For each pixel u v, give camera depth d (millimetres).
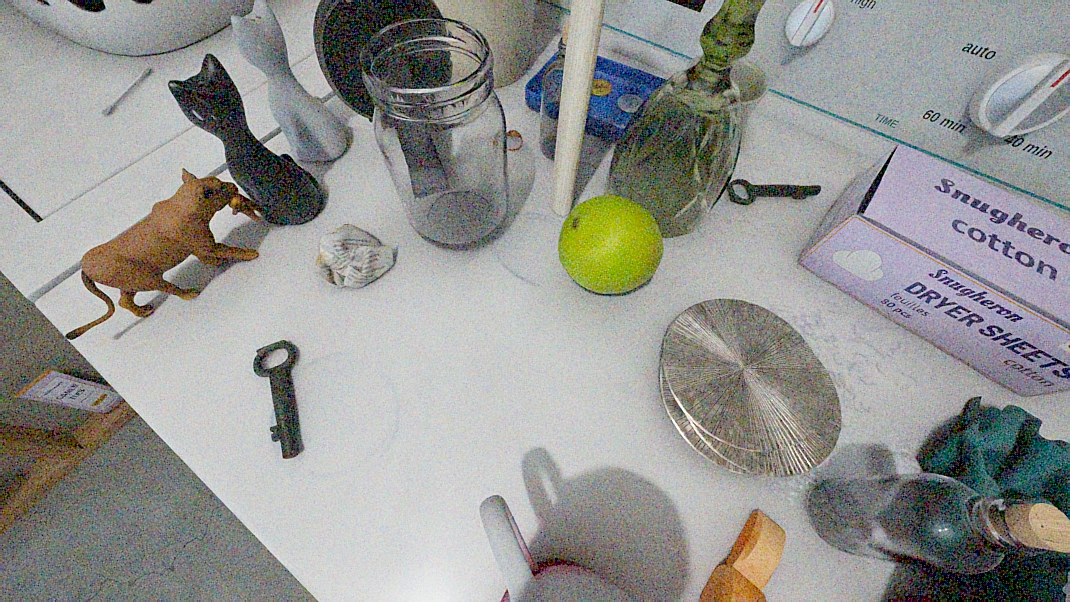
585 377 255
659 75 403
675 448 236
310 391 248
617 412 245
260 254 294
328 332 266
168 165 334
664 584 205
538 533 214
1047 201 308
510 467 229
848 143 357
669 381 235
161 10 373
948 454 220
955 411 249
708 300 261
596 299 282
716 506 222
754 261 299
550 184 331
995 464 230
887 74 319
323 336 265
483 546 211
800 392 233
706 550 212
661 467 231
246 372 253
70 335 233
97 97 371
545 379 254
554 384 253
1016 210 249
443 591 202
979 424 234
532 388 251
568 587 119
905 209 248
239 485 222
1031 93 267
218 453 230
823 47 330
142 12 366
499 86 386
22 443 918
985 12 276
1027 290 222
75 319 267
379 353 260
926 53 301
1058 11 259
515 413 244
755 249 304
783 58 348
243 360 256
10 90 374
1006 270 228
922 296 251
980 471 200
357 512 217
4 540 981
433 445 234
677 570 208
